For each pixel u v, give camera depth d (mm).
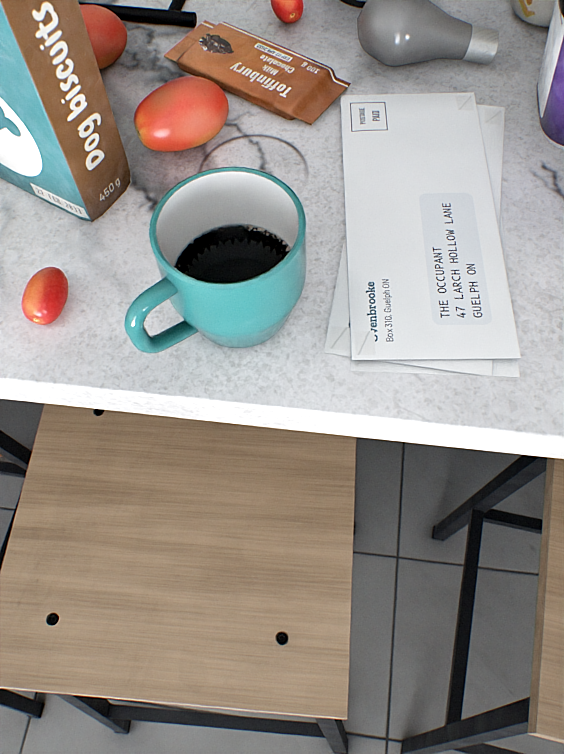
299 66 553
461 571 1272
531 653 1201
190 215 423
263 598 629
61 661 610
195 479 685
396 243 474
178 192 401
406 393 427
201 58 563
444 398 424
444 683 1185
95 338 455
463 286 455
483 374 428
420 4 524
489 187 496
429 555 1288
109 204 505
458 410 420
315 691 590
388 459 1381
